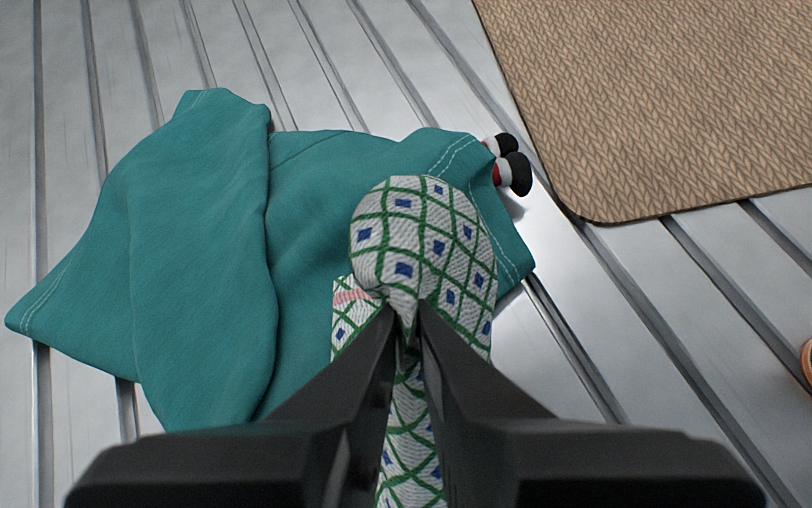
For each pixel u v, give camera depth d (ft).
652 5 1.035
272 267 0.786
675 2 1.032
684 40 0.973
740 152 0.825
